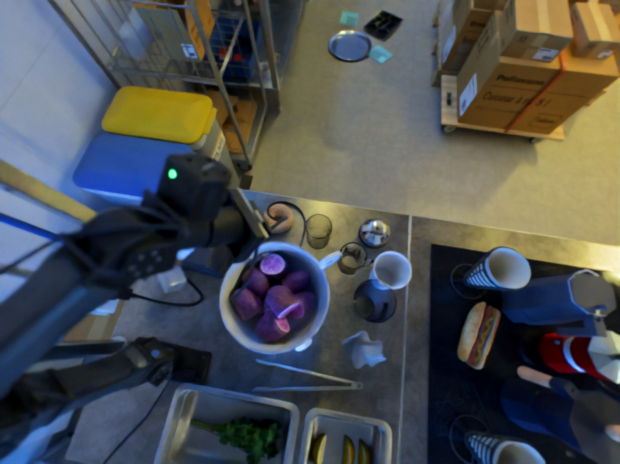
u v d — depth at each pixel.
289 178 1.855
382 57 2.247
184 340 0.664
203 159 0.329
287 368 0.624
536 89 1.525
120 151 1.090
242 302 0.568
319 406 0.618
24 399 0.304
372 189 1.828
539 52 1.382
